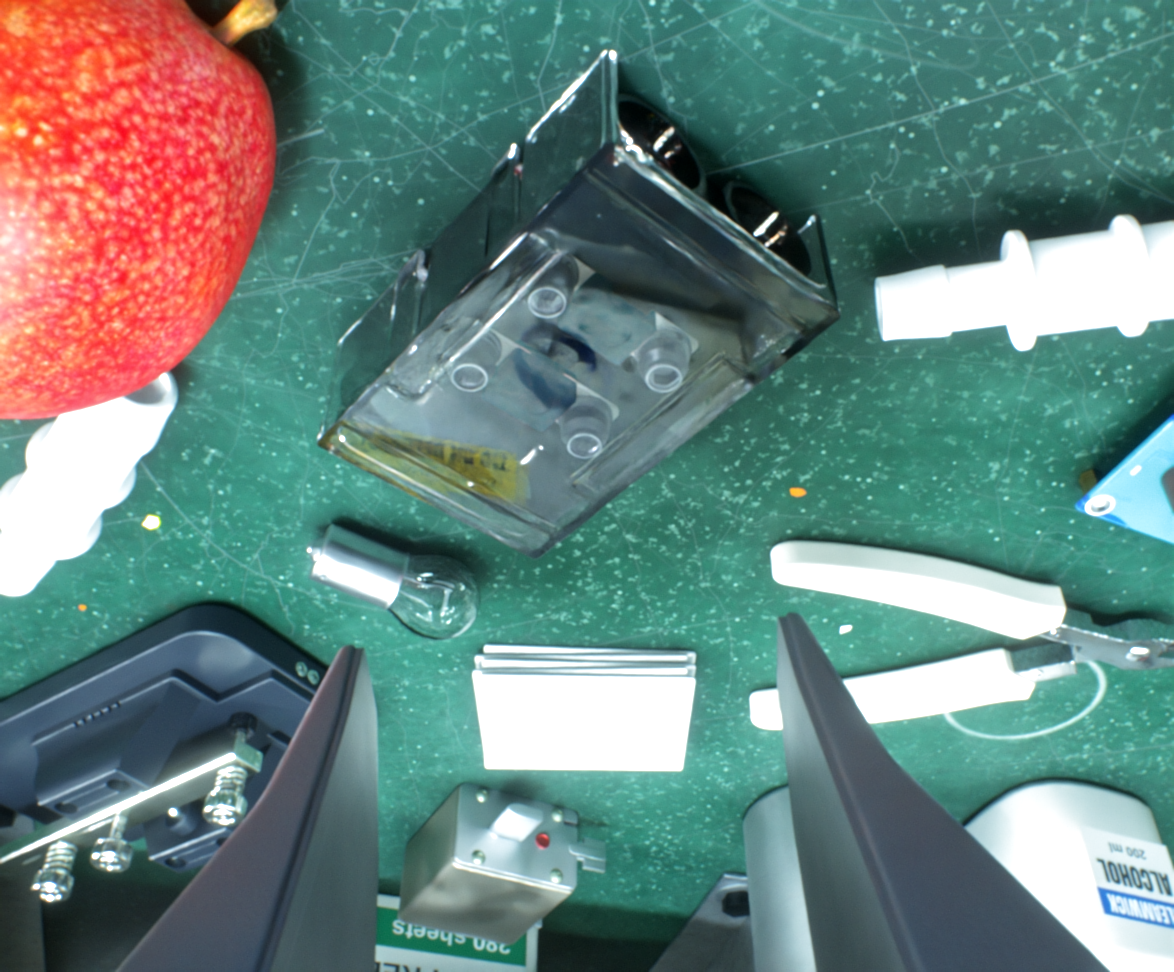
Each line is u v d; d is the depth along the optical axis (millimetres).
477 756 417
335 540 323
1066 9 233
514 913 436
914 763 424
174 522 332
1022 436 313
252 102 215
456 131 250
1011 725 407
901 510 332
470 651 375
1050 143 253
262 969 116
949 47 238
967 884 119
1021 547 343
